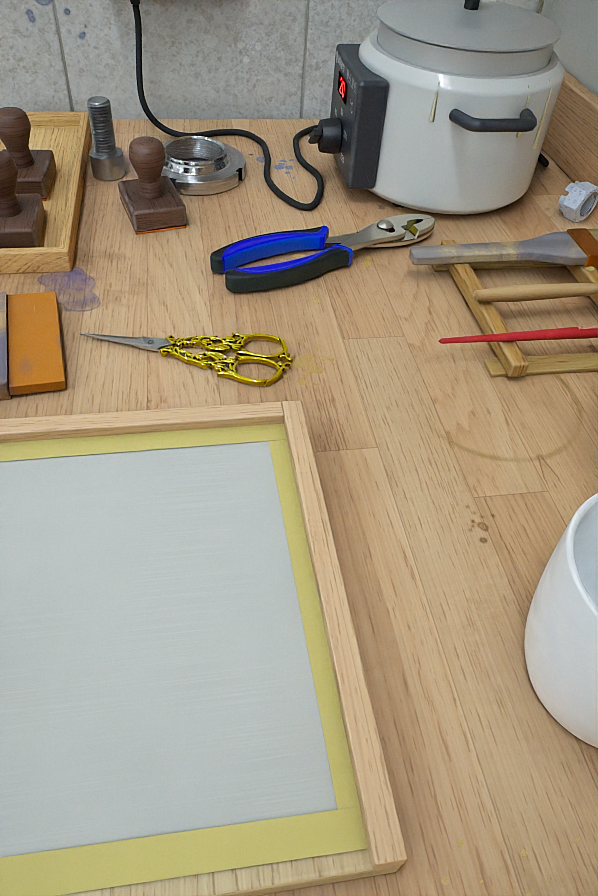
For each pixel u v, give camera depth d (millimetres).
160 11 674
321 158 679
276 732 272
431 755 282
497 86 522
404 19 541
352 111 564
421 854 256
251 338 465
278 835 246
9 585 312
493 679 306
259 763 264
